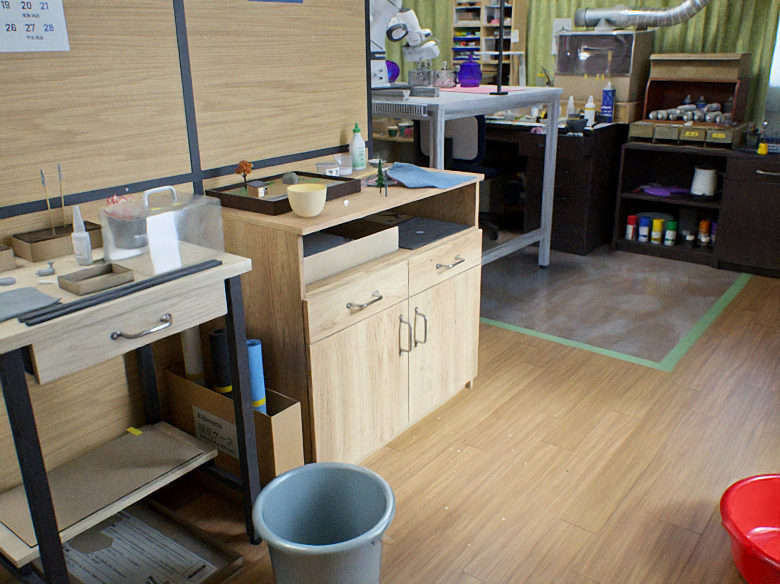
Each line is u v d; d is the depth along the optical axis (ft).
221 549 5.396
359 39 7.324
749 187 11.089
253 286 5.654
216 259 4.735
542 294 10.758
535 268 11.977
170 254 4.861
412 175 6.575
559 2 13.919
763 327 9.433
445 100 9.044
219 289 4.636
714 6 12.324
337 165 7.096
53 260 4.761
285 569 4.374
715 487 6.104
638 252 12.682
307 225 5.186
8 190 4.815
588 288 10.988
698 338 9.117
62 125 5.022
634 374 8.168
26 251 4.725
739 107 11.765
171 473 5.290
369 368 6.129
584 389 7.835
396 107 8.897
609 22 12.632
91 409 5.671
